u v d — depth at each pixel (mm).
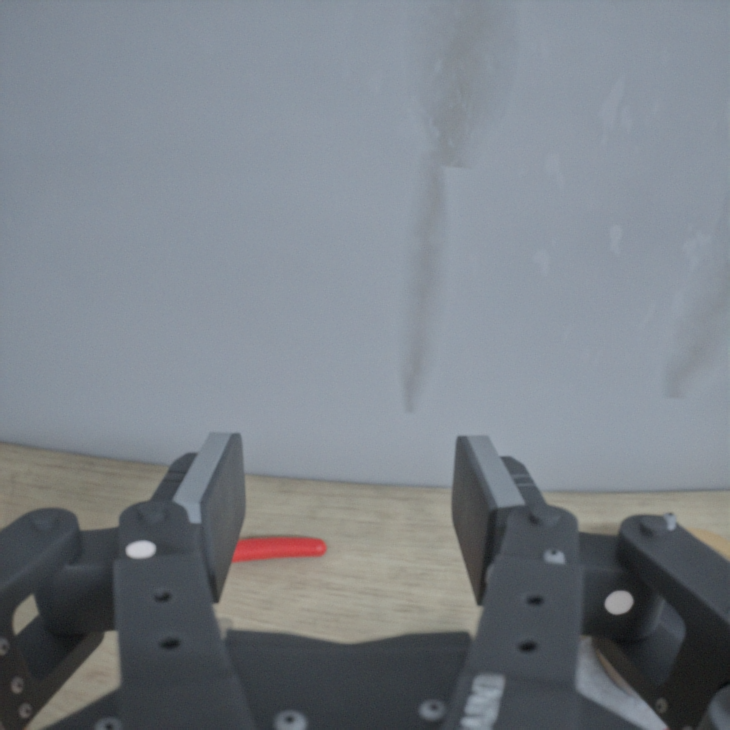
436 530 406
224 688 50
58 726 50
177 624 62
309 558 391
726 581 75
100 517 408
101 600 90
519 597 69
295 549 382
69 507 413
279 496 426
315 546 383
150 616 63
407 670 65
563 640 61
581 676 322
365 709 59
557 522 96
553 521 95
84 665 326
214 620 64
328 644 71
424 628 355
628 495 420
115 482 431
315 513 416
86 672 323
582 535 101
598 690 314
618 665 90
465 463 129
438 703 59
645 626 91
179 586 70
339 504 422
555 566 75
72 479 431
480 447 130
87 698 310
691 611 74
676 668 75
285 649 68
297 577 381
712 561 81
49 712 298
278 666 65
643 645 90
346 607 366
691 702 71
